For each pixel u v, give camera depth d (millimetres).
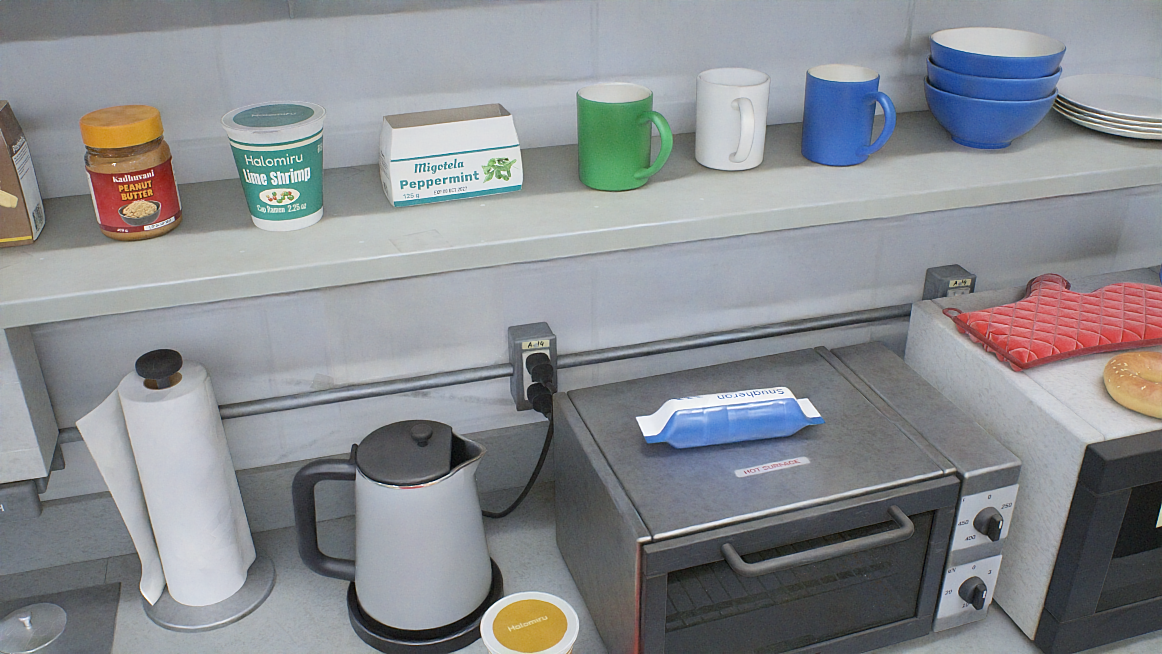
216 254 973
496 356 1351
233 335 1239
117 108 1001
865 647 1127
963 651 1159
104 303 914
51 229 1031
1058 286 1270
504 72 1187
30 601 1233
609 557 1074
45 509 1254
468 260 993
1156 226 1567
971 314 1209
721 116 1128
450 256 986
